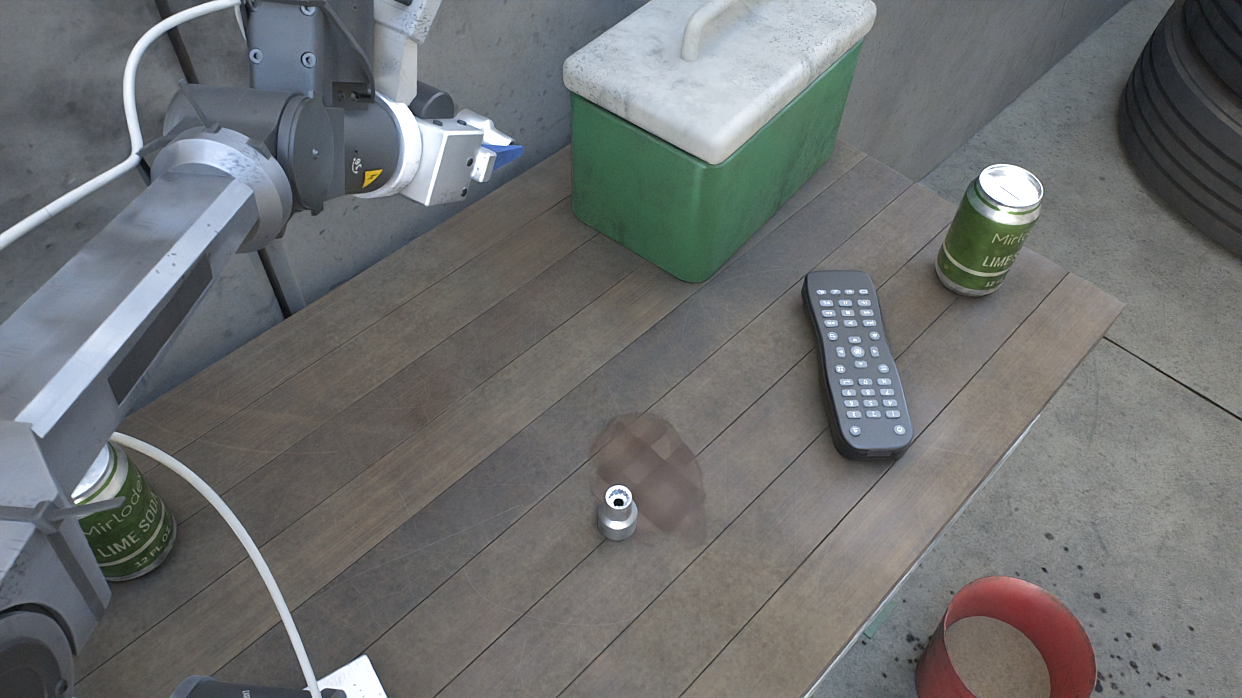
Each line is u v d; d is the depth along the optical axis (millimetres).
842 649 681
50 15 559
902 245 912
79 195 353
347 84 478
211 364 827
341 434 754
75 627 244
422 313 838
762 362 815
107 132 629
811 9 840
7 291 643
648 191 817
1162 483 1675
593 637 654
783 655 651
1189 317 1932
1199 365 1851
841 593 681
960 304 865
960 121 2125
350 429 757
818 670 645
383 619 658
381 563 685
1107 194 2168
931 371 814
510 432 760
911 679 1437
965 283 850
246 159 370
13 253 630
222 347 825
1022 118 2341
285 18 432
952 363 821
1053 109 2368
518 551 694
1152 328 1909
